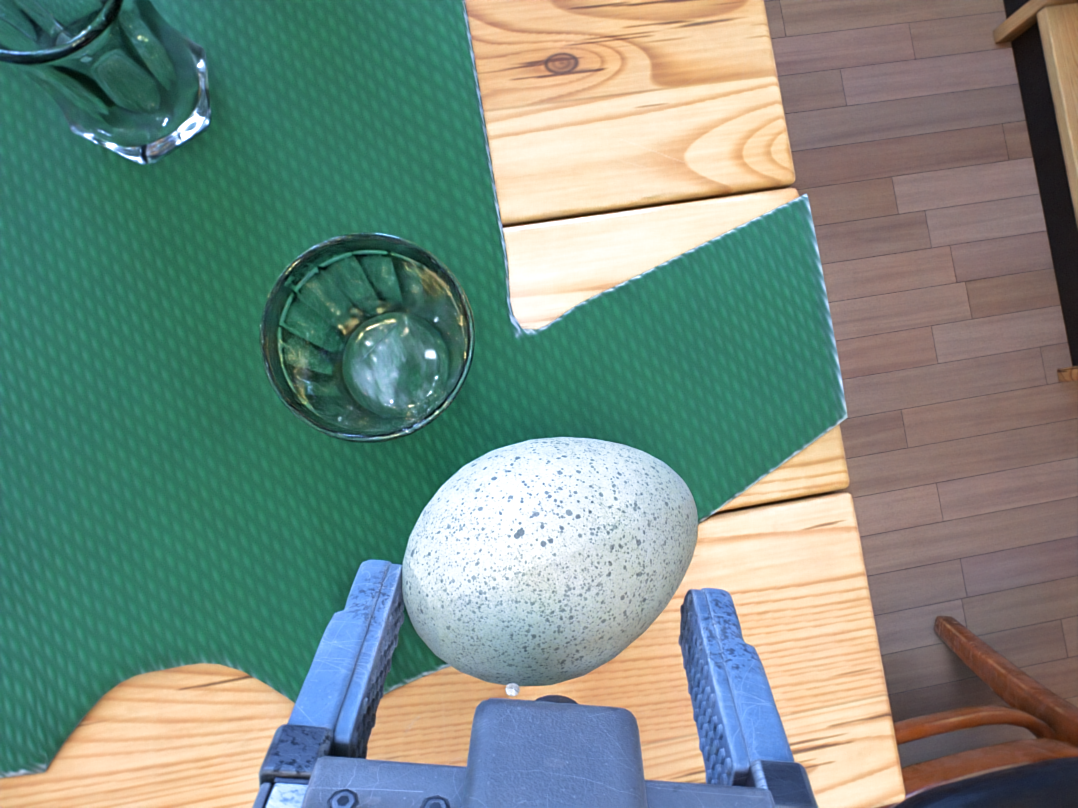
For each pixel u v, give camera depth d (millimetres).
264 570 366
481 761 114
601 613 177
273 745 142
